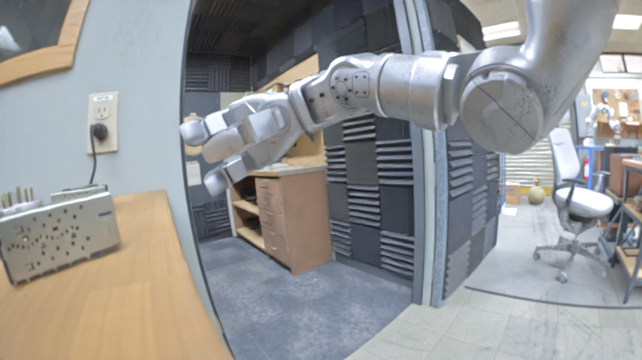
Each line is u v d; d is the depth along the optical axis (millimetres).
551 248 1321
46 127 179
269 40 2471
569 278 1024
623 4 756
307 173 1850
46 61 145
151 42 328
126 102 311
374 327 1113
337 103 231
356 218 1761
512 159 3669
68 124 221
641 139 1587
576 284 930
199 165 2467
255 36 2307
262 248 2154
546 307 881
